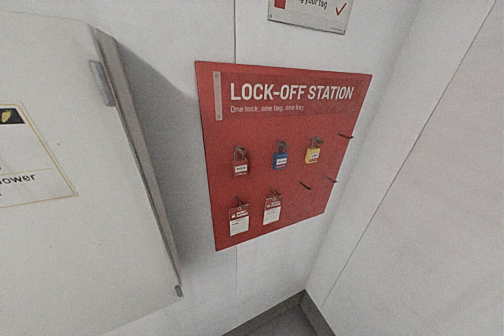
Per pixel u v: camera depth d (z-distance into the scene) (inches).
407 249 23.94
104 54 7.44
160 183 15.78
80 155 7.73
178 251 20.99
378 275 28.58
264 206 22.95
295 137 19.32
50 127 6.87
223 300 32.19
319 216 32.13
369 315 31.68
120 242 10.74
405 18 18.44
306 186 22.51
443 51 17.53
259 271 32.66
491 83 15.34
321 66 16.96
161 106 12.88
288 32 14.13
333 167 25.35
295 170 22.07
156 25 10.67
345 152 25.71
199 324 32.80
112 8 9.61
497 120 15.42
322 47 16.03
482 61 15.55
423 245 22.17
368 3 15.84
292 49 14.94
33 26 5.56
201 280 26.03
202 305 29.79
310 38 15.14
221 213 20.20
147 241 11.57
